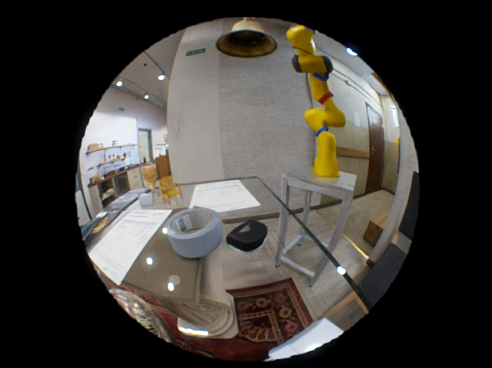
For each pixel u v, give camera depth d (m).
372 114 1.415
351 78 1.104
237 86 1.094
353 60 0.661
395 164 1.568
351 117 1.389
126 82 1.138
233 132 1.270
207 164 1.334
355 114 1.375
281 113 1.270
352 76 1.081
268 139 1.352
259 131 1.308
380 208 1.391
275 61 1.001
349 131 1.465
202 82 1.006
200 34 0.611
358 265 0.672
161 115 4.330
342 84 1.165
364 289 0.201
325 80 0.372
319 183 0.525
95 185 0.959
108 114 1.160
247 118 1.242
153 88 2.325
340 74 1.084
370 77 0.811
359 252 0.806
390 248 0.284
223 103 1.144
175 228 0.222
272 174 1.490
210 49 0.810
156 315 0.056
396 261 0.182
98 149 1.095
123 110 1.714
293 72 1.082
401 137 0.279
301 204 1.701
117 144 1.805
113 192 1.502
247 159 1.389
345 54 0.630
